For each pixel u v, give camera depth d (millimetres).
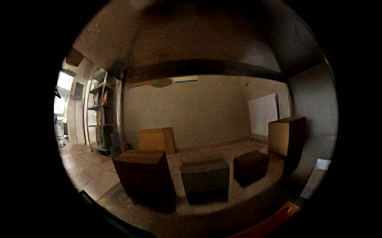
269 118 981
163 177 283
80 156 451
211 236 56
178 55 393
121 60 295
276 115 860
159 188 246
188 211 166
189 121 1518
